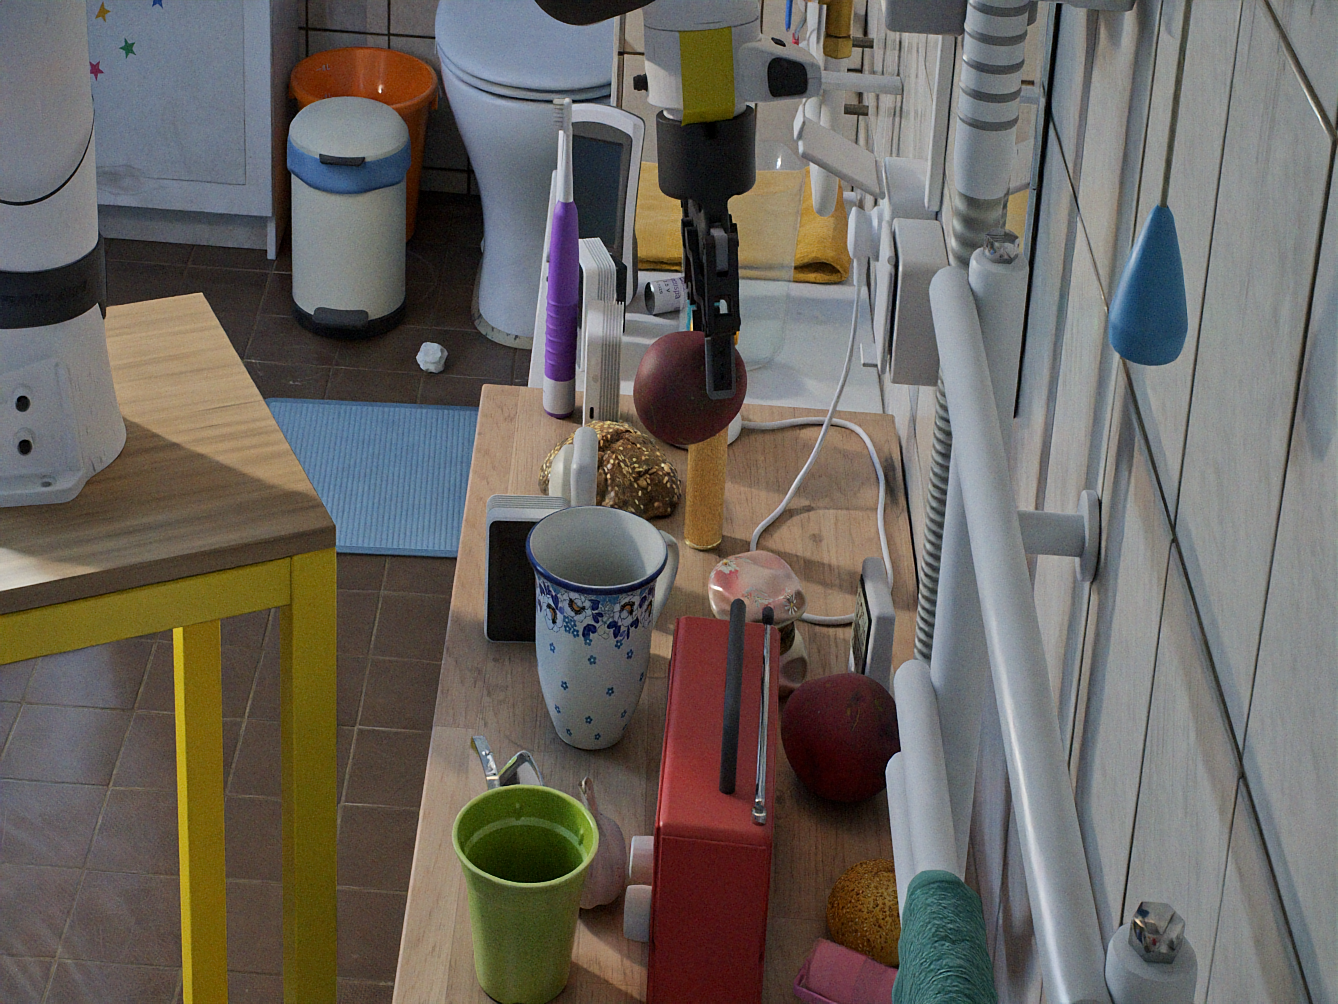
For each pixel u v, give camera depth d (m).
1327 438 0.869
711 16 1.818
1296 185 0.924
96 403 2.000
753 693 1.661
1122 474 1.226
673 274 2.585
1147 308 0.912
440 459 3.989
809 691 1.782
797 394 2.392
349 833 3.219
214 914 2.472
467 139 4.152
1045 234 1.493
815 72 1.848
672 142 1.855
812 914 1.691
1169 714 1.096
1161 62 1.179
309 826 2.055
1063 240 1.430
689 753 1.603
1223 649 1.007
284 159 4.590
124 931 3.039
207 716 2.390
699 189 1.853
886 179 2.076
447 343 4.320
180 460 2.031
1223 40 1.051
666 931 1.567
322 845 2.067
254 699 3.441
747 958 1.570
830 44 2.393
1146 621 1.154
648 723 1.856
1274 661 0.925
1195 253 1.087
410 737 3.393
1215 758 1.009
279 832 3.211
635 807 1.773
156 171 4.459
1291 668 0.901
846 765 1.756
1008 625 0.990
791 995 1.623
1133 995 0.811
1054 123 1.485
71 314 1.958
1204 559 1.047
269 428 2.082
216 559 1.931
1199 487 1.061
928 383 1.971
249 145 4.439
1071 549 1.286
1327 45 0.891
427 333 4.347
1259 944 0.928
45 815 3.209
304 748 2.026
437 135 4.769
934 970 1.120
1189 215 1.102
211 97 4.407
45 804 3.227
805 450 2.202
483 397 2.243
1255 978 0.931
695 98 1.828
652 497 2.087
